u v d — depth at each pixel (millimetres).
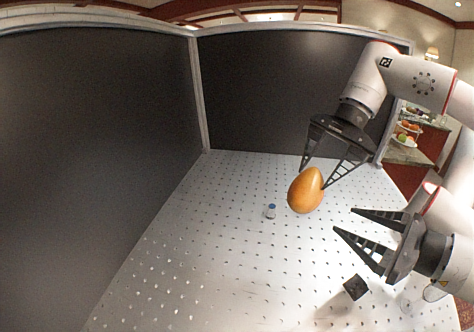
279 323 342
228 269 500
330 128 283
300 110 904
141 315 364
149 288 441
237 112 1020
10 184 185
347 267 443
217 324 354
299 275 465
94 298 363
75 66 298
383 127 788
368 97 219
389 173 1016
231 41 783
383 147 817
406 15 1274
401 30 1460
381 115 757
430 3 826
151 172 671
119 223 506
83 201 373
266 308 384
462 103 122
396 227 189
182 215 715
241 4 2082
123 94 477
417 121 1684
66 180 322
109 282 436
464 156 142
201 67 908
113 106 447
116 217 493
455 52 1055
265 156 1096
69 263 309
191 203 776
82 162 367
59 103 281
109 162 459
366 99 221
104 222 443
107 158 451
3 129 163
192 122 994
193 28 4507
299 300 389
